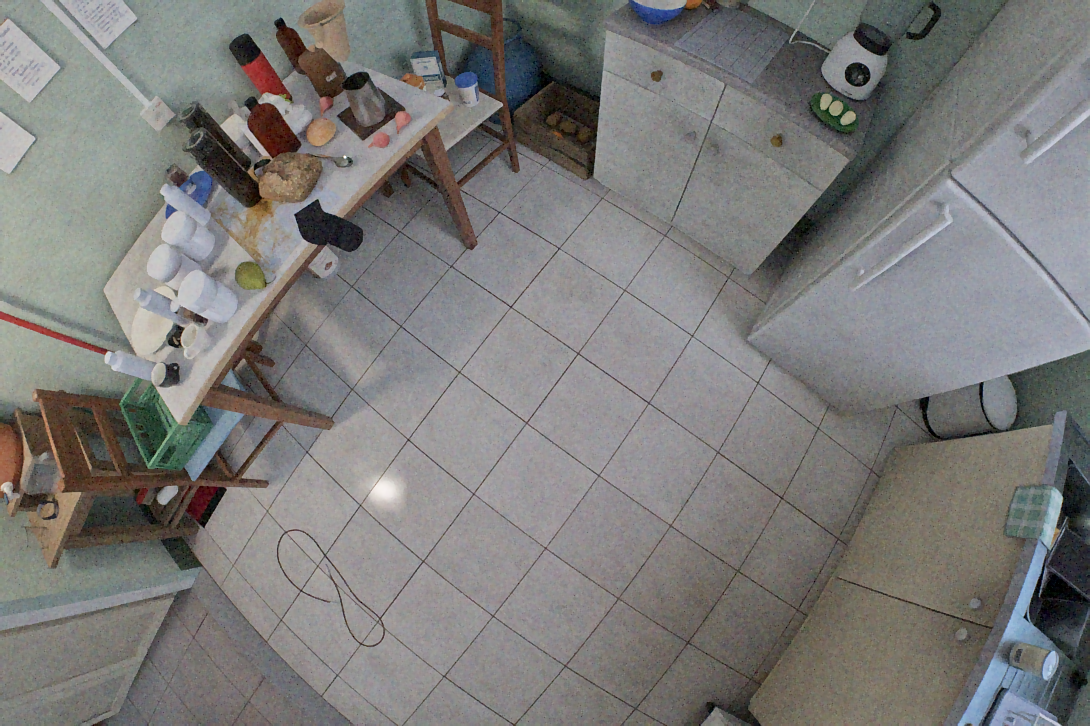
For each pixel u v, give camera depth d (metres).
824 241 1.200
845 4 0.791
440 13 1.396
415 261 1.698
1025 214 0.458
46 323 0.742
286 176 0.844
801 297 1.124
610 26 0.950
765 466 1.463
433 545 1.412
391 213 1.765
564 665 1.295
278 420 1.191
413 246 1.717
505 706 1.253
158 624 1.198
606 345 1.591
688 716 1.225
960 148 0.519
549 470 1.478
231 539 1.402
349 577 1.377
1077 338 0.501
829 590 1.230
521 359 1.582
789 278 1.415
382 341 1.610
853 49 0.758
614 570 1.383
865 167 1.198
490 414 1.531
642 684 1.268
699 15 0.957
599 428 1.513
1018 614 0.526
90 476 0.706
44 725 0.648
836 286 0.978
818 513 1.409
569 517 1.434
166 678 1.209
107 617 0.903
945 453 1.074
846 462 1.454
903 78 0.851
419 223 1.746
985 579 0.672
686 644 1.304
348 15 1.090
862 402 1.301
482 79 1.579
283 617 1.327
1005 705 0.467
